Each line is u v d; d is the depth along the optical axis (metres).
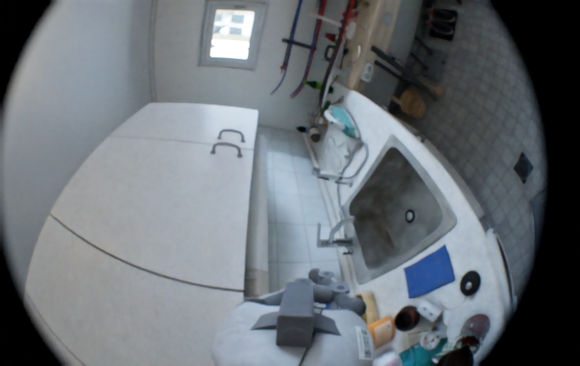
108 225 0.248
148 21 0.632
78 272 0.130
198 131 0.603
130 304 0.160
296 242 0.722
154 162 0.433
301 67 1.113
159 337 0.140
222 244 0.315
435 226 0.402
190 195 0.384
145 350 0.106
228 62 1.121
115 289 0.164
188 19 0.756
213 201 0.388
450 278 0.169
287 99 1.312
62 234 0.151
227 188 0.428
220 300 0.231
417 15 0.525
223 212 0.372
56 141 0.263
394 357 0.178
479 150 0.396
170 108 0.729
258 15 0.847
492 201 0.272
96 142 0.600
